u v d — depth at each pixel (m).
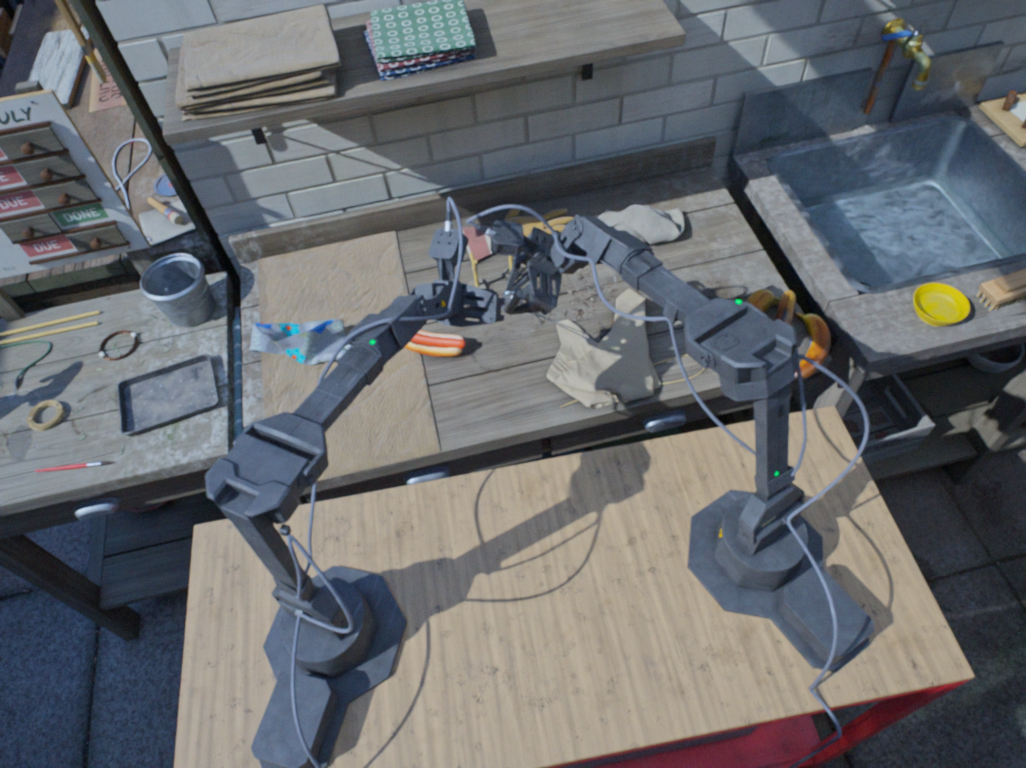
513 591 1.166
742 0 1.499
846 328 1.443
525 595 1.162
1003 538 2.060
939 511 2.116
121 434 1.456
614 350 1.440
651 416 1.488
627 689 1.072
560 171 1.675
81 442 1.451
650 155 1.692
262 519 0.807
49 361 1.578
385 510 1.262
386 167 1.617
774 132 1.730
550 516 1.236
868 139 1.763
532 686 1.083
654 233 1.586
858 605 1.067
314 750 1.018
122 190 1.832
